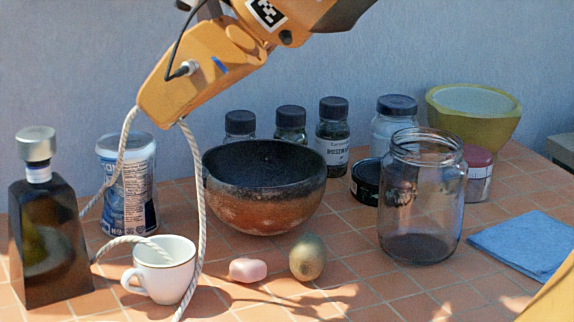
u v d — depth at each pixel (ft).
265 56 2.670
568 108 4.875
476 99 4.334
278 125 3.751
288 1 2.102
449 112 3.985
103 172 3.732
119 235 3.389
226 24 2.626
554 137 4.637
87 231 3.468
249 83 3.881
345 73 4.092
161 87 2.400
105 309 3.005
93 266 3.243
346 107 3.854
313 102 4.081
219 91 2.732
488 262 3.402
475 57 4.407
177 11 3.569
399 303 3.129
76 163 3.652
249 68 2.598
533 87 4.681
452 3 4.196
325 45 3.976
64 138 3.576
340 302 3.118
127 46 3.533
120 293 3.097
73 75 3.474
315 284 3.212
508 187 3.989
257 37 2.710
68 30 3.378
